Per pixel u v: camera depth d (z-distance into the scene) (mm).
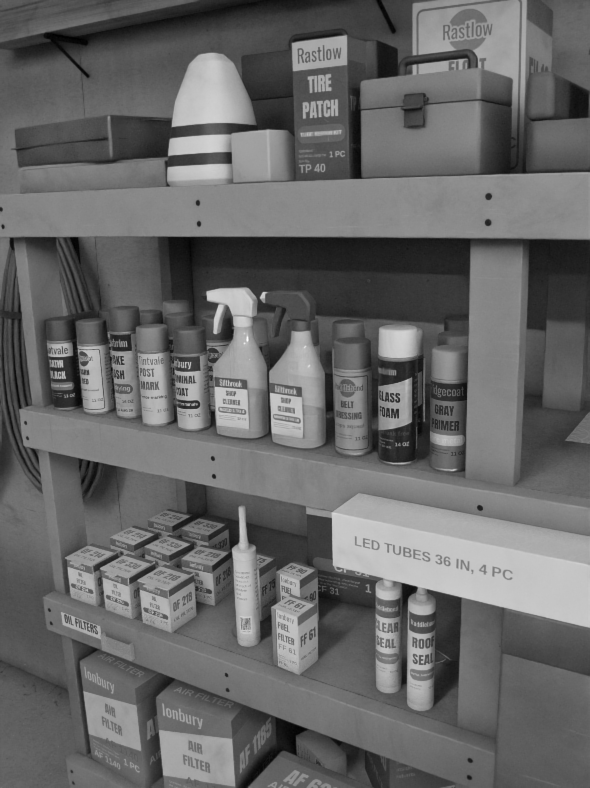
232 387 1468
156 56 2070
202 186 1353
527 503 1172
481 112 1118
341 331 1528
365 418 1367
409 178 1154
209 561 1807
